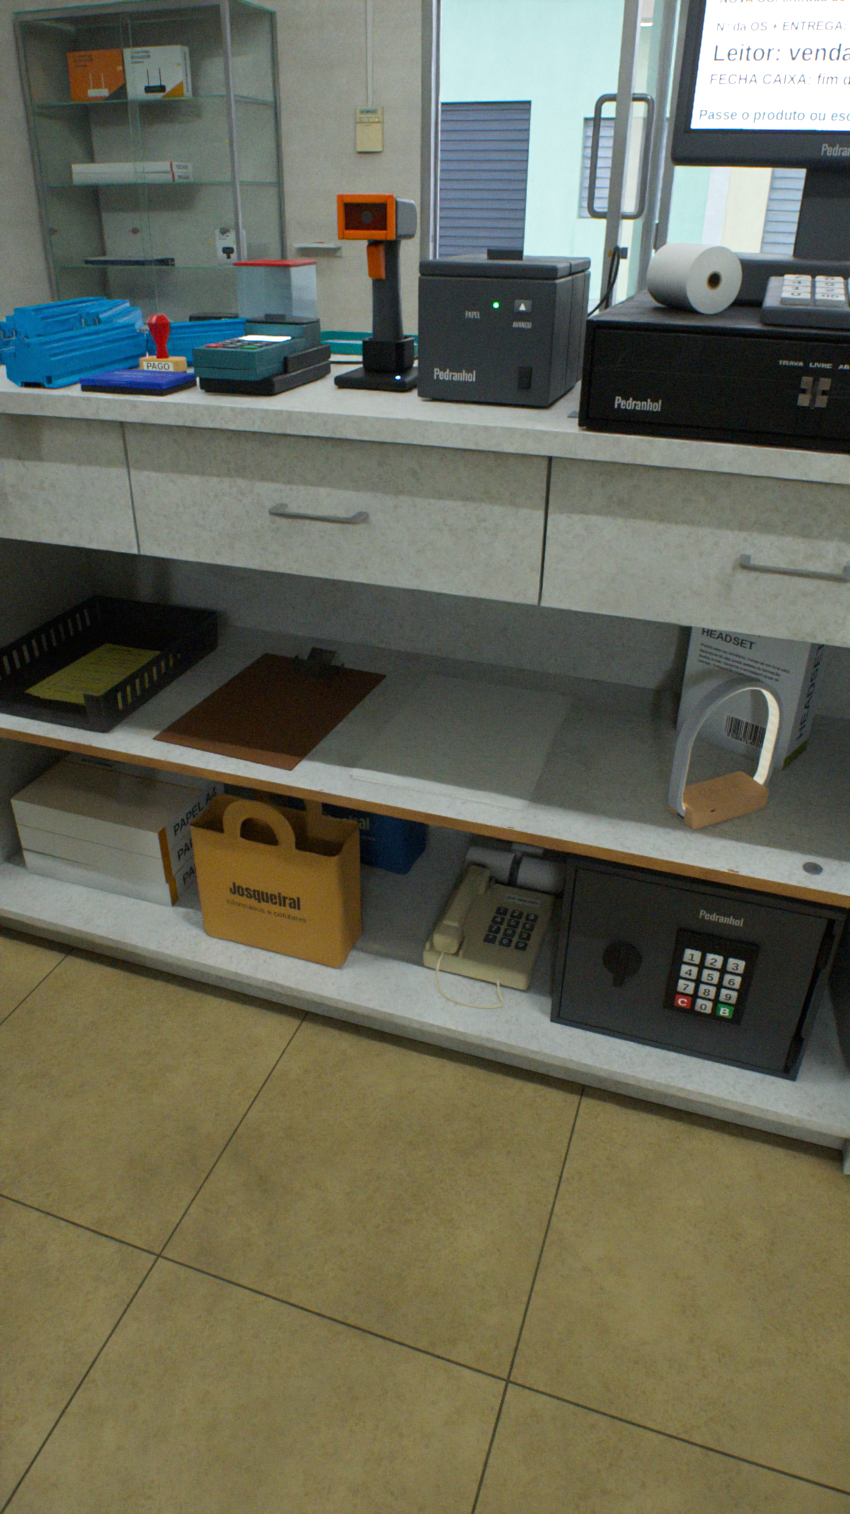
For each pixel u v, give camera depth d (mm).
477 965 1472
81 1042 1486
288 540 1086
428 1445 998
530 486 966
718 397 849
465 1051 1475
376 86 3536
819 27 942
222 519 1101
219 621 1786
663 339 841
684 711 1415
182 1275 1161
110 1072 1436
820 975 1221
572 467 943
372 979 1491
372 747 1381
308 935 1493
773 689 1186
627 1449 994
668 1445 998
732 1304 1133
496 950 1497
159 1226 1218
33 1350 1077
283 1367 1067
